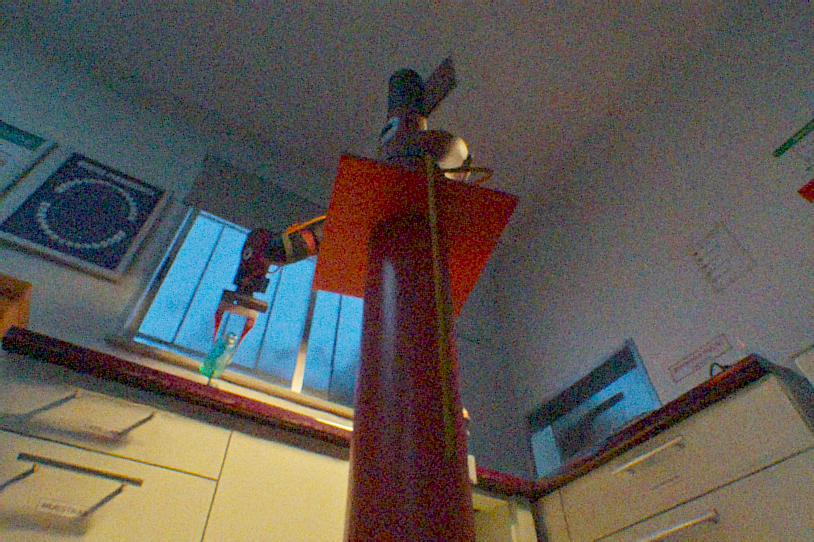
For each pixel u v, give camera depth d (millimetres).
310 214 2143
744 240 1474
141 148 1928
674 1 1896
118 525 732
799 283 1288
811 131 1411
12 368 794
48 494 712
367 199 652
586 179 2296
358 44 2010
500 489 1166
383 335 522
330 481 957
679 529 847
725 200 1586
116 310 1434
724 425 883
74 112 1864
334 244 704
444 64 1046
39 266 1397
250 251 1326
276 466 920
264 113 2212
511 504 1175
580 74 2091
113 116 1963
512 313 2409
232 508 832
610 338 1795
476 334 2284
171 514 778
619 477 1031
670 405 965
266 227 1941
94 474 727
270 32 1978
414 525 373
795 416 790
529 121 2237
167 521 769
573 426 1956
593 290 1971
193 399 908
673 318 1590
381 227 671
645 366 1614
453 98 2165
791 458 772
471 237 695
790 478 763
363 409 471
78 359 834
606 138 2257
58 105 1844
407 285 569
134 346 1371
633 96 2147
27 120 1719
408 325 524
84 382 839
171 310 1599
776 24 1672
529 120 2234
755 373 855
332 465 982
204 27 1964
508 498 1186
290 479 918
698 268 1579
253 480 881
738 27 1819
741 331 1376
